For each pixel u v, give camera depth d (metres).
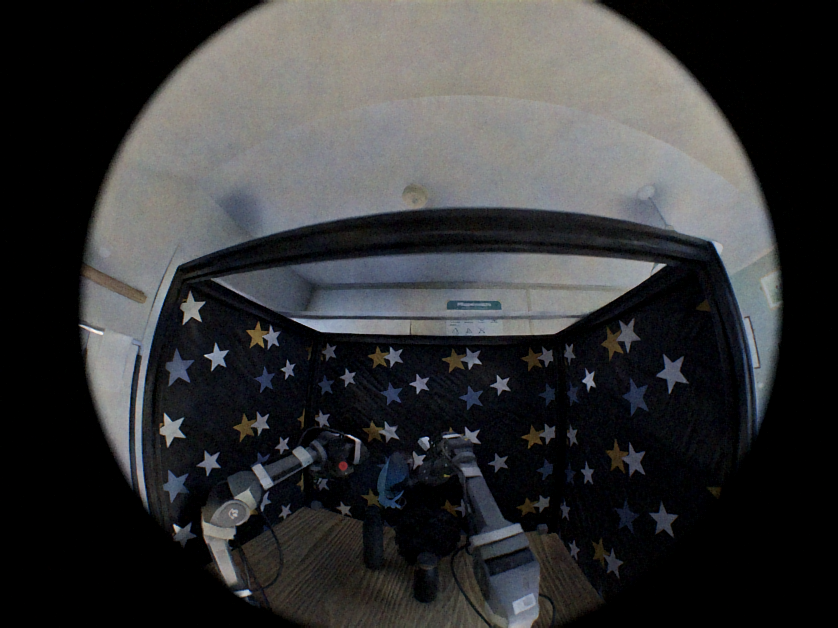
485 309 1.527
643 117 0.298
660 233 0.175
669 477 0.174
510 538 0.182
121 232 0.252
